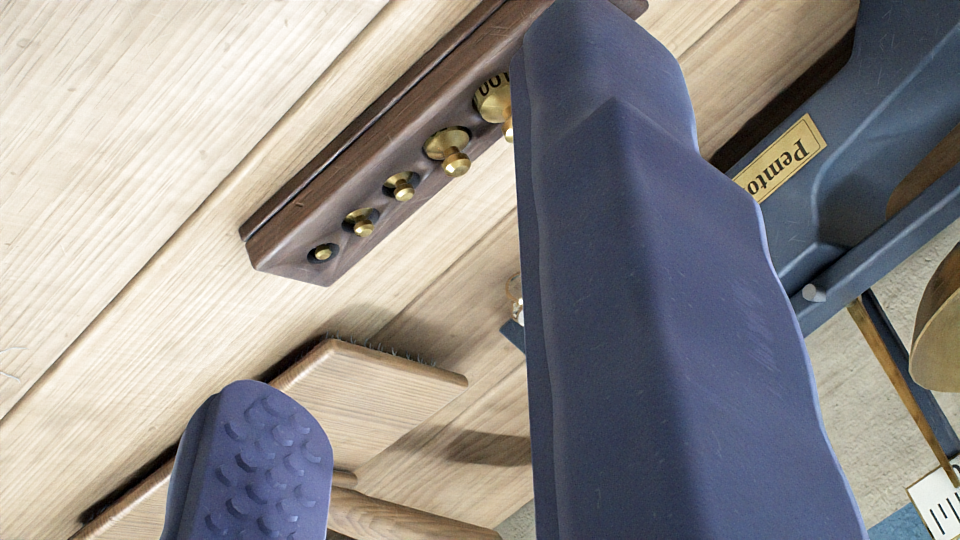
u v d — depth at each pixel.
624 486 0.096
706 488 0.092
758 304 0.121
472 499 1.053
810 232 0.722
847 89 0.716
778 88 0.760
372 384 0.811
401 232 0.742
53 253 0.656
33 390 0.743
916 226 0.708
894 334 0.752
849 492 0.107
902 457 0.933
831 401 0.970
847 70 0.717
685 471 0.092
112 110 0.596
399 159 0.649
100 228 0.654
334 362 0.777
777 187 0.737
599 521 0.096
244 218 0.686
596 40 0.156
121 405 0.780
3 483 0.801
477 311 0.836
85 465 0.817
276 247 0.672
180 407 0.803
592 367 0.109
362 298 0.780
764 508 0.095
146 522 0.848
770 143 0.743
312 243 0.677
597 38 0.156
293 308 0.763
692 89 0.733
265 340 0.779
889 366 0.740
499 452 1.004
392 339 0.827
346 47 0.622
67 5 0.542
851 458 0.955
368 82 0.638
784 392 0.113
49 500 0.835
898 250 0.722
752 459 0.099
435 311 0.819
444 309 0.821
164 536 0.174
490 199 0.747
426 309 0.814
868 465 0.947
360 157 0.648
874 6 0.710
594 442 0.102
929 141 0.744
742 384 0.108
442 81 0.626
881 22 0.707
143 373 0.762
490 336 0.866
